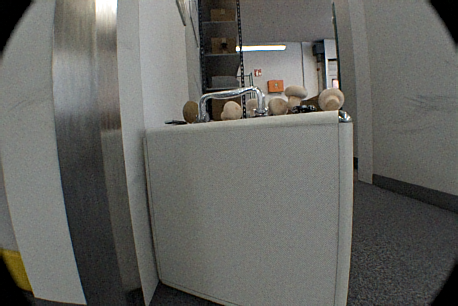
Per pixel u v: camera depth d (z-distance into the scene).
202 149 0.391
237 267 0.384
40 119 0.296
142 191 0.460
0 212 0.434
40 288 0.318
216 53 2.592
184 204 0.425
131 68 0.433
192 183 0.410
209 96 0.400
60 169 0.301
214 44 2.581
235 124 0.356
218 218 0.391
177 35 1.016
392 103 1.068
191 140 0.401
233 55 2.611
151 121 0.555
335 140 0.291
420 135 0.906
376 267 0.498
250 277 0.374
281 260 0.344
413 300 0.362
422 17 0.786
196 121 0.418
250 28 4.994
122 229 0.346
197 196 0.408
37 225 0.309
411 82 0.927
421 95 0.878
